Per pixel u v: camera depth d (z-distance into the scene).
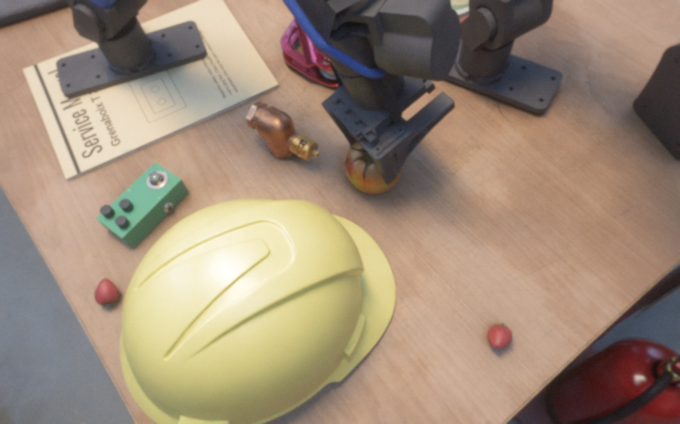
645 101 0.659
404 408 0.530
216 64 0.755
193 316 0.416
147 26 0.797
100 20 0.640
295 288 0.430
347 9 0.430
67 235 0.644
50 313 1.443
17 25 0.817
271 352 0.426
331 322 0.459
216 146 0.695
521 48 0.746
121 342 0.528
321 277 0.445
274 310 0.427
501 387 0.535
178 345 0.423
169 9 0.821
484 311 0.572
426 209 0.634
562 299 0.574
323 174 0.666
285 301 0.431
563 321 0.563
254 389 0.436
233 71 0.747
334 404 0.535
